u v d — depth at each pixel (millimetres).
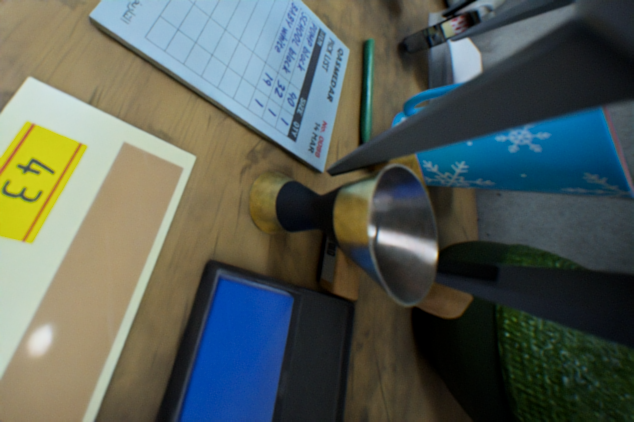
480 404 166
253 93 162
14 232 93
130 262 111
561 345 144
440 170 219
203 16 152
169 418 100
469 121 64
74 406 93
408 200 107
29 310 92
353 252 89
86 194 107
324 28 216
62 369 93
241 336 120
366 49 250
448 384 189
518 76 53
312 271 168
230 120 156
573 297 66
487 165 190
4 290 89
